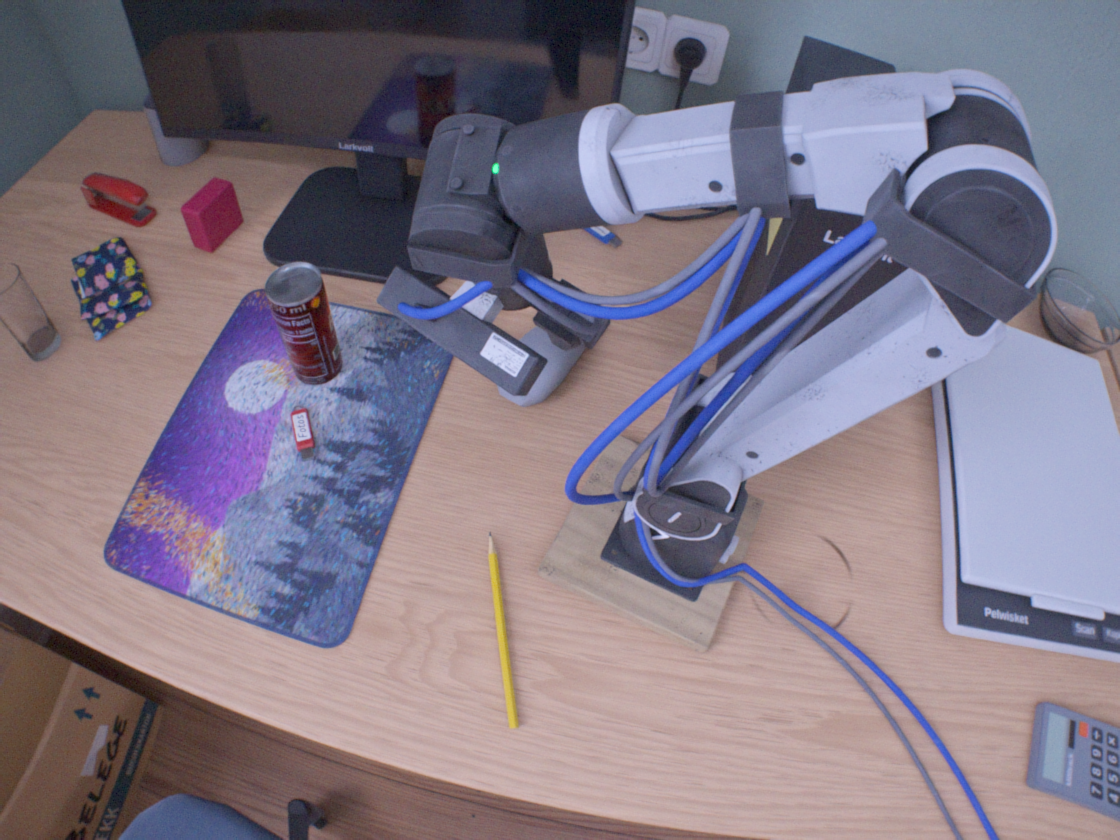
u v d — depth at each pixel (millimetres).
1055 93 651
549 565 558
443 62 585
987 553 562
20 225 757
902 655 551
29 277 704
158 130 785
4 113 811
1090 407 685
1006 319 238
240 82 621
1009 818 464
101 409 611
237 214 760
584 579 554
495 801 1084
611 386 688
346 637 518
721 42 724
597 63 565
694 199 288
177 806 607
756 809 470
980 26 620
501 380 441
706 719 511
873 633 562
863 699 527
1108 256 804
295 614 523
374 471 606
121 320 671
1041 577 551
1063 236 806
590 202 303
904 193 230
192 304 699
